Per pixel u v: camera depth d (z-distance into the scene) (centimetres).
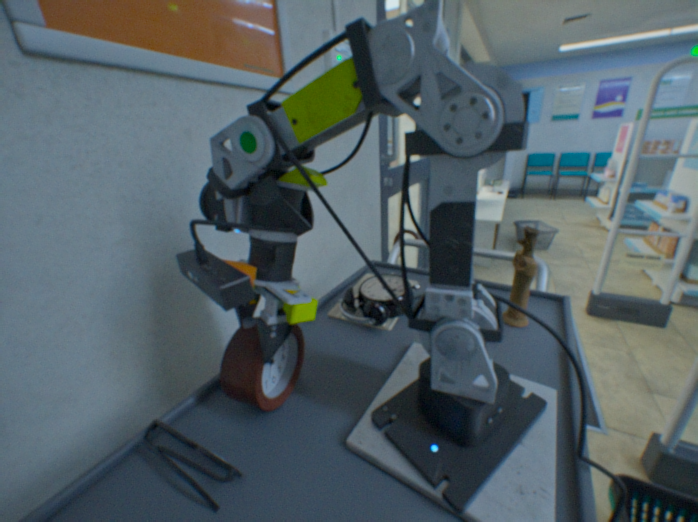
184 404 39.2
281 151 28.7
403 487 29.8
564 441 33.4
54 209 36.5
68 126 36.7
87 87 37.8
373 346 50.2
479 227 273.0
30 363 36.3
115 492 30.7
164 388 51.9
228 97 56.0
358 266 116.3
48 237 36.3
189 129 50.1
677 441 100.6
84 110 37.8
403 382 40.9
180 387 54.6
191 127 50.4
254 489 30.3
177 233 50.5
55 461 39.7
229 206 33.1
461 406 29.6
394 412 35.5
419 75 22.0
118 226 42.7
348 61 23.4
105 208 41.1
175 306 51.8
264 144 27.8
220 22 52.3
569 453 32.2
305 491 29.9
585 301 218.4
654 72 457.7
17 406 35.8
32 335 36.2
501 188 407.1
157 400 51.1
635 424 127.1
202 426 37.4
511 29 345.4
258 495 29.8
